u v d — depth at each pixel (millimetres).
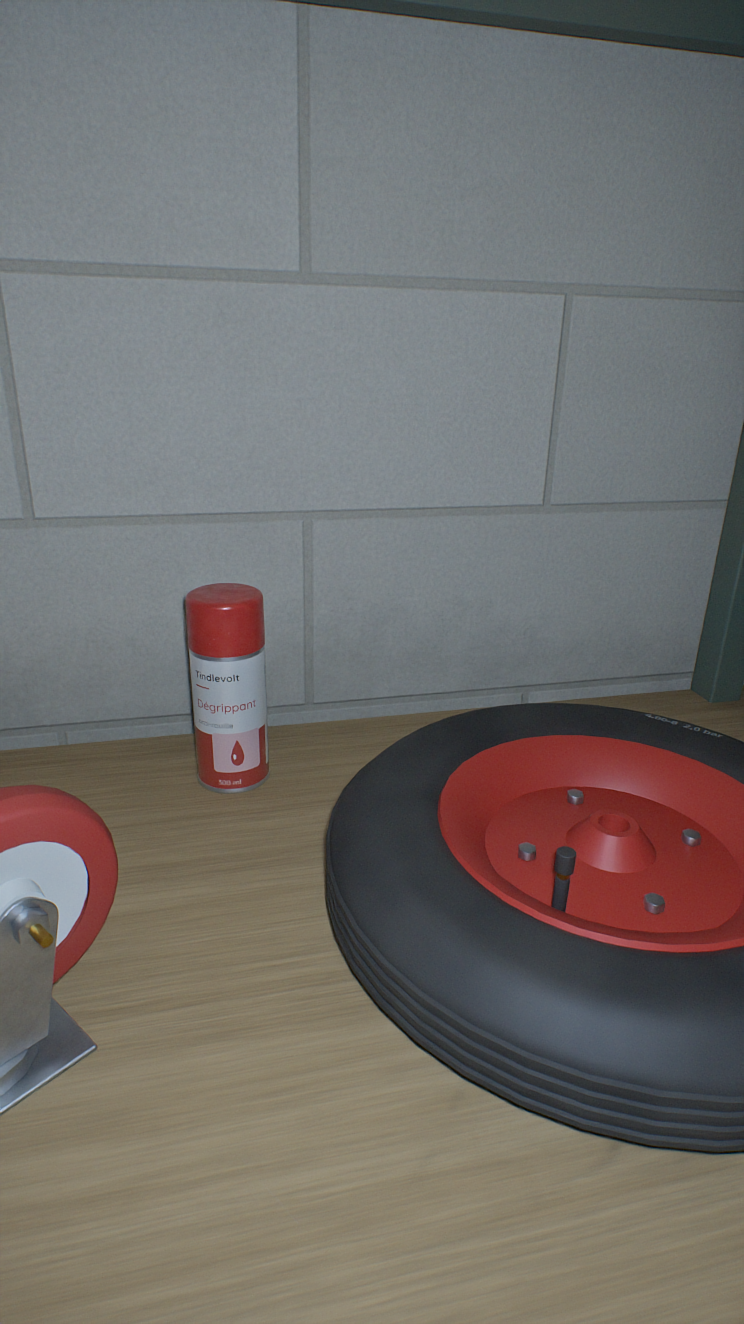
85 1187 365
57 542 712
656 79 682
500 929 413
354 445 742
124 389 676
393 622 823
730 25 620
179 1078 420
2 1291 325
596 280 736
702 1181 374
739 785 564
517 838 539
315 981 485
